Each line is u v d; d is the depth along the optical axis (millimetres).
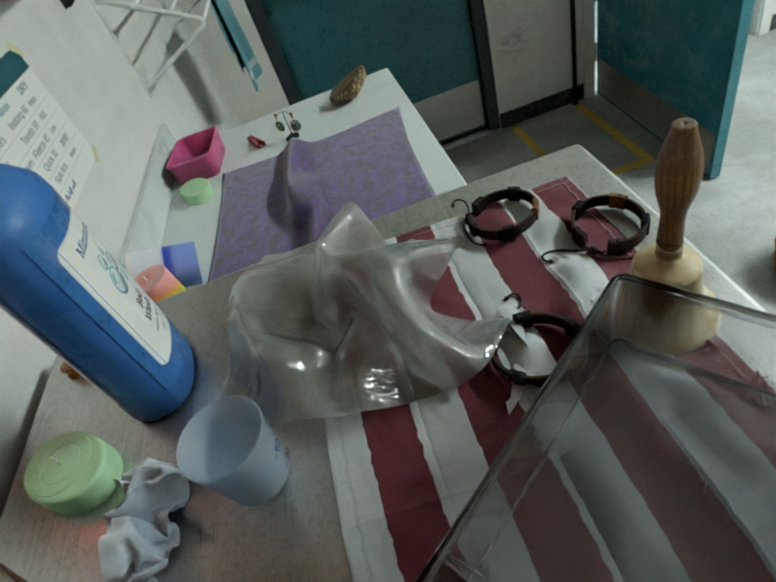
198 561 347
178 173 1139
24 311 340
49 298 341
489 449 341
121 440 447
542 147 2422
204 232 1000
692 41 1761
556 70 2490
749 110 2165
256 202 1013
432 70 2425
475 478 330
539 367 366
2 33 754
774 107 2131
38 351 607
